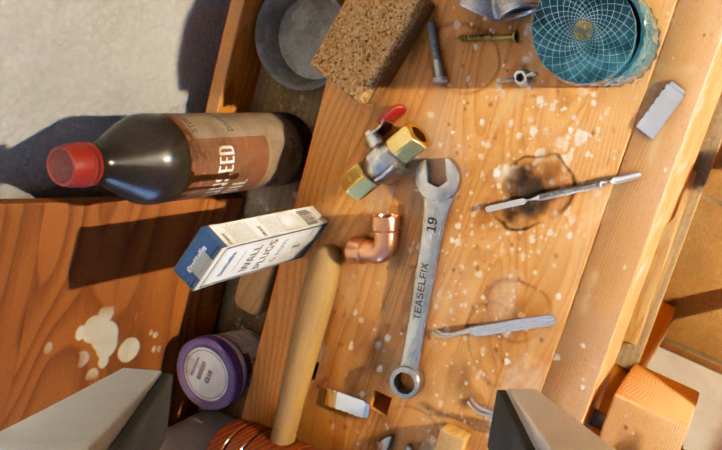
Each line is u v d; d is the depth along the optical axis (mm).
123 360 699
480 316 654
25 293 597
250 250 593
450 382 669
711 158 1045
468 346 660
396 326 677
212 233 557
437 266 655
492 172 635
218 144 604
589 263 622
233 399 721
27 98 560
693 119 593
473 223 645
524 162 627
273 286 731
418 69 642
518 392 144
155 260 691
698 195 1056
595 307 625
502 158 631
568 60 519
